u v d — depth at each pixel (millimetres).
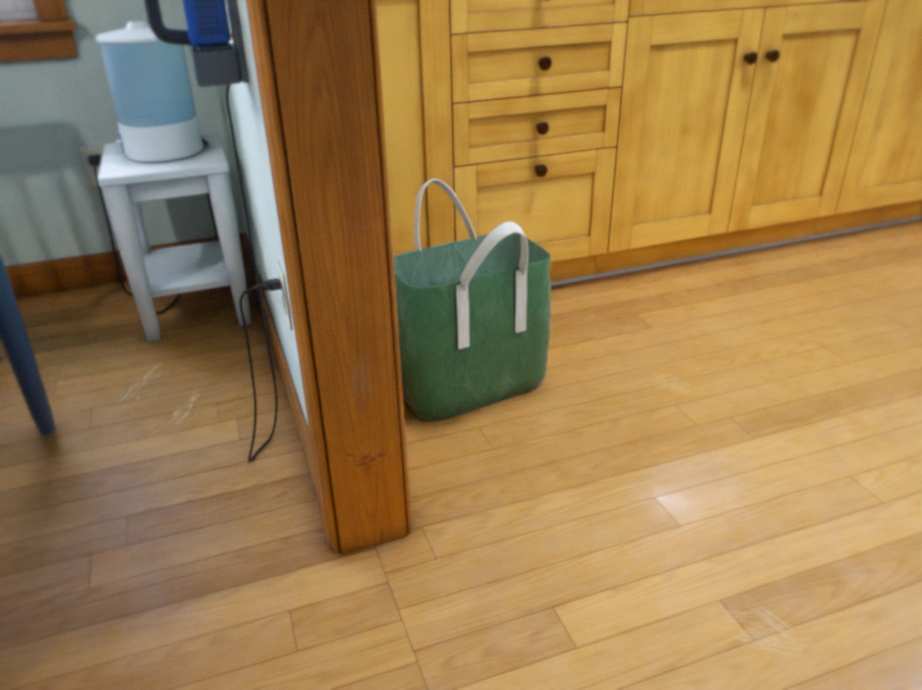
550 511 1388
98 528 1375
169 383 1804
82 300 2216
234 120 1866
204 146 1978
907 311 2044
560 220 2072
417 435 1601
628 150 2032
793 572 1248
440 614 1188
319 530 1358
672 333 1965
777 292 2162
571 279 2248
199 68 1228
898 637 1132
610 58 1889
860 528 1333
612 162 2033
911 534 1317
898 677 1074
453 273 1714
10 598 1236
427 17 1691
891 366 1801
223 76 1245
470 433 1603
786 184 2287
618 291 2191
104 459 1552
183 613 1201
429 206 1910
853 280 2221
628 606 1194
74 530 1372
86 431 1640
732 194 2224
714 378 1771
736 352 1873
